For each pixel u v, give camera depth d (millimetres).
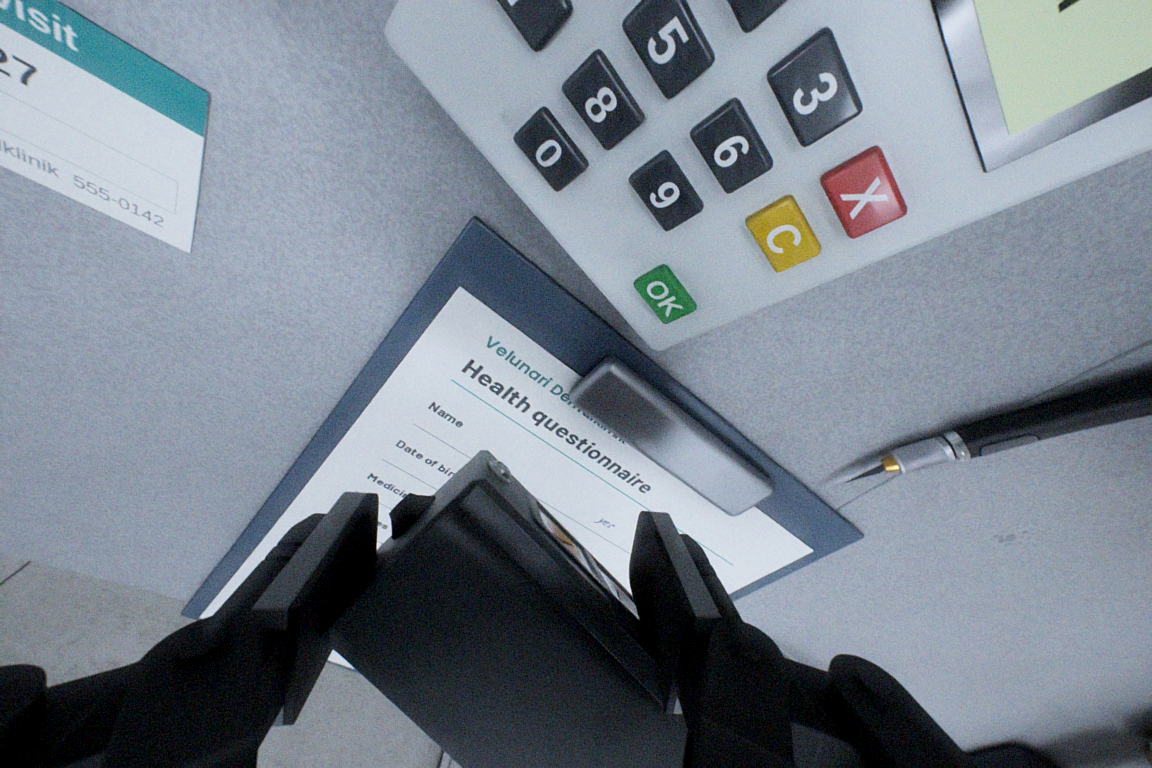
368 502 100
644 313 129
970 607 251
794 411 183
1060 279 150
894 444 191
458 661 84
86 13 122
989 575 235
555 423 186
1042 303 155
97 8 122
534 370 172
